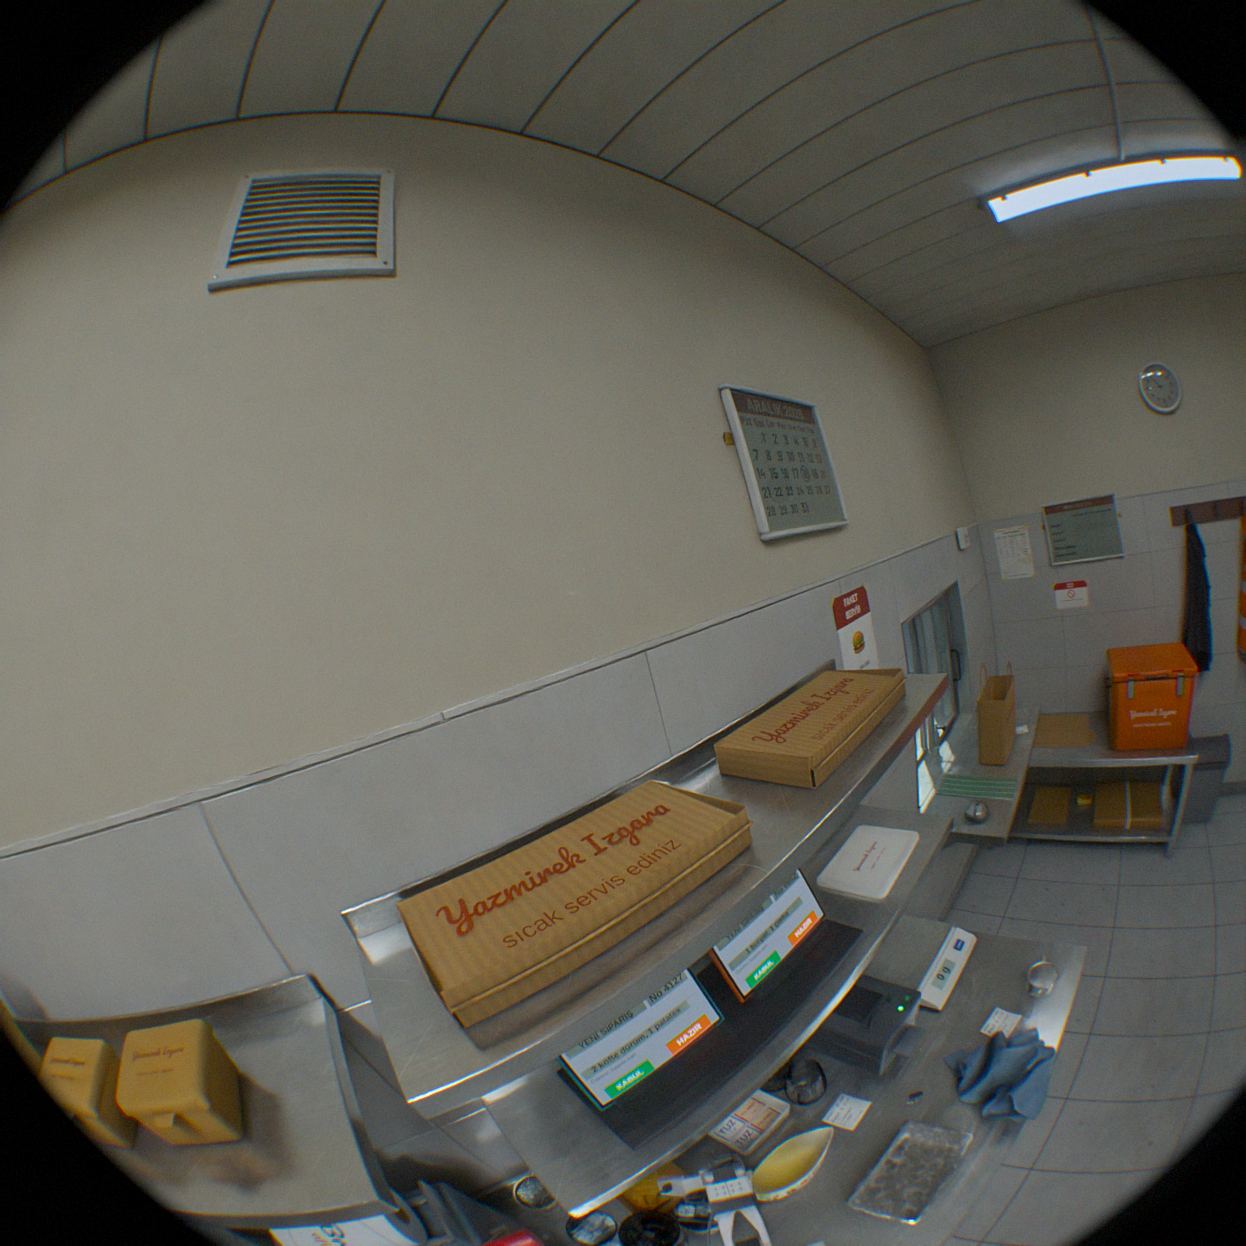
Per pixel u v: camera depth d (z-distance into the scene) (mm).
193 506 321
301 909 347
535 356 592
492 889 393
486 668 523
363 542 444
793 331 1076
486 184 540
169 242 231
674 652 702
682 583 725
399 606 466
